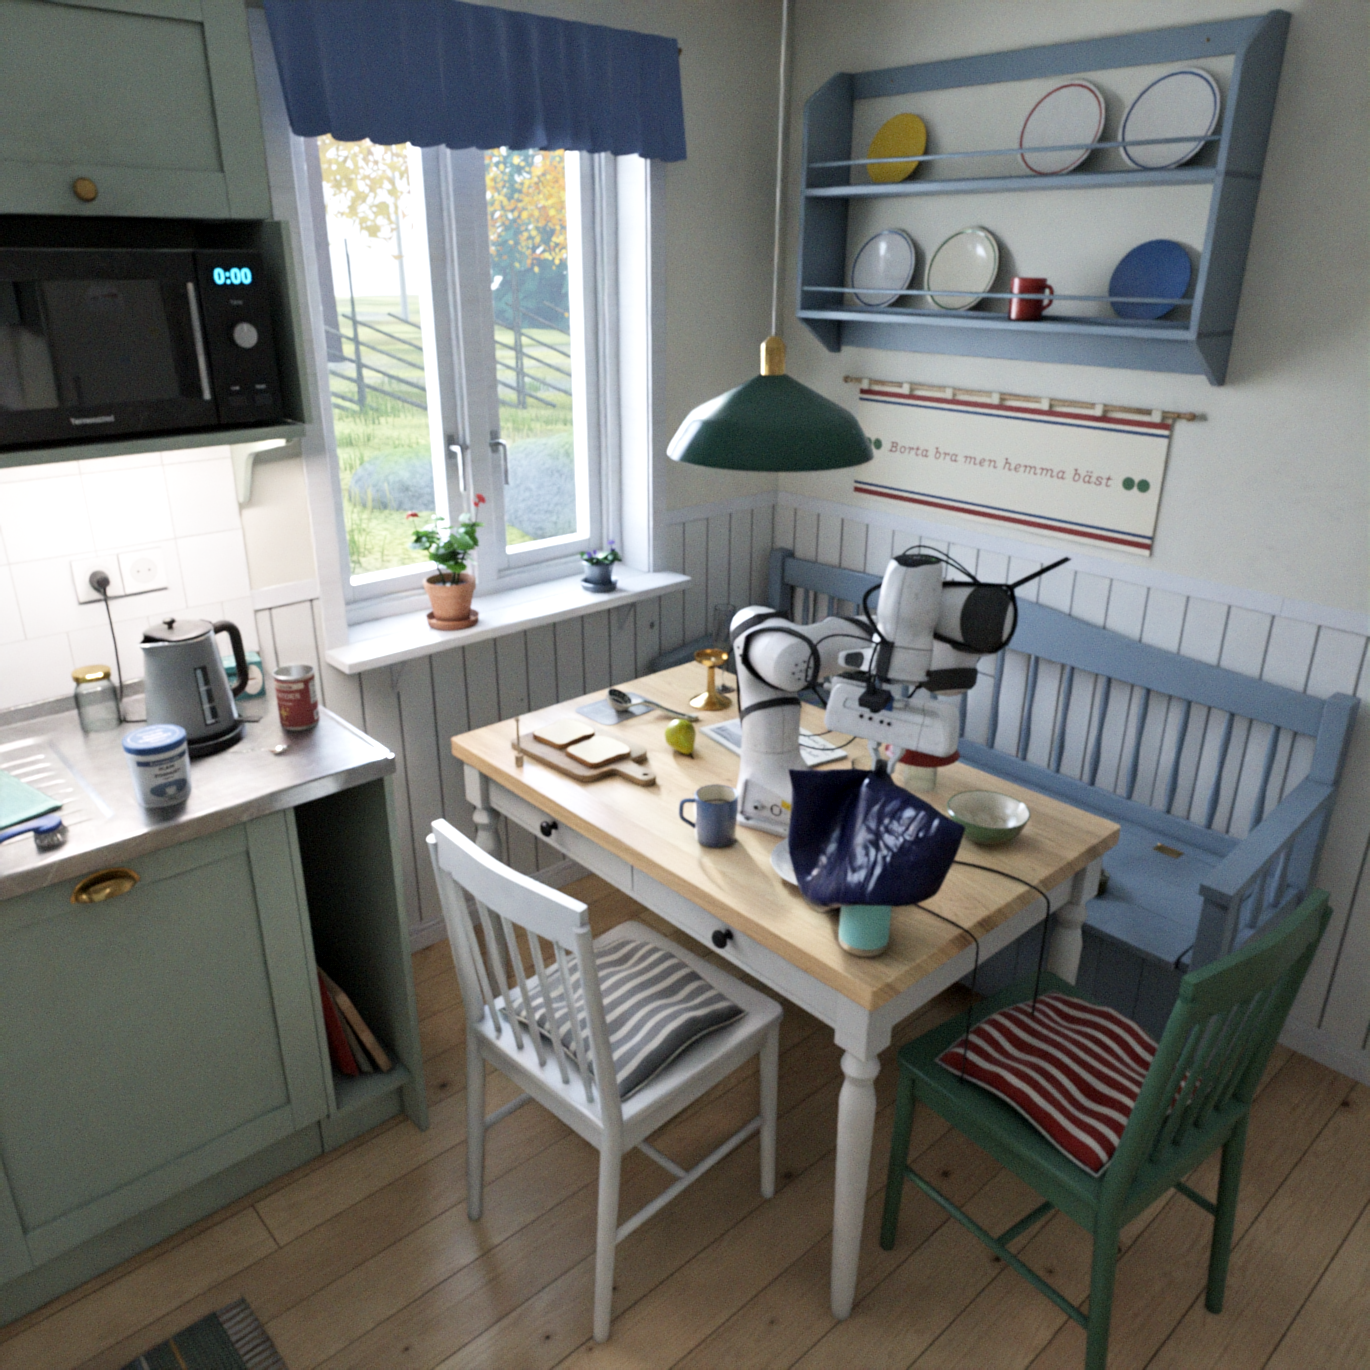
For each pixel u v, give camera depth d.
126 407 1.735
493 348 2.767
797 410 1.866
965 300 2.708
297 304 1.868
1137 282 2.411
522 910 1.645
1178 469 2.465
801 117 2.996
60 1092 1.793
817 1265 2.027
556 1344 1.877
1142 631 2.624
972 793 2.067
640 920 3.071
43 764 1.954
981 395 2.770
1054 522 2.719
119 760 1.963
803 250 2.882
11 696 2.091
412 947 2.913
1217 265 2.171
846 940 1.673
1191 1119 1.679
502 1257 2.039
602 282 2.910
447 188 2.547
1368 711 2.293
